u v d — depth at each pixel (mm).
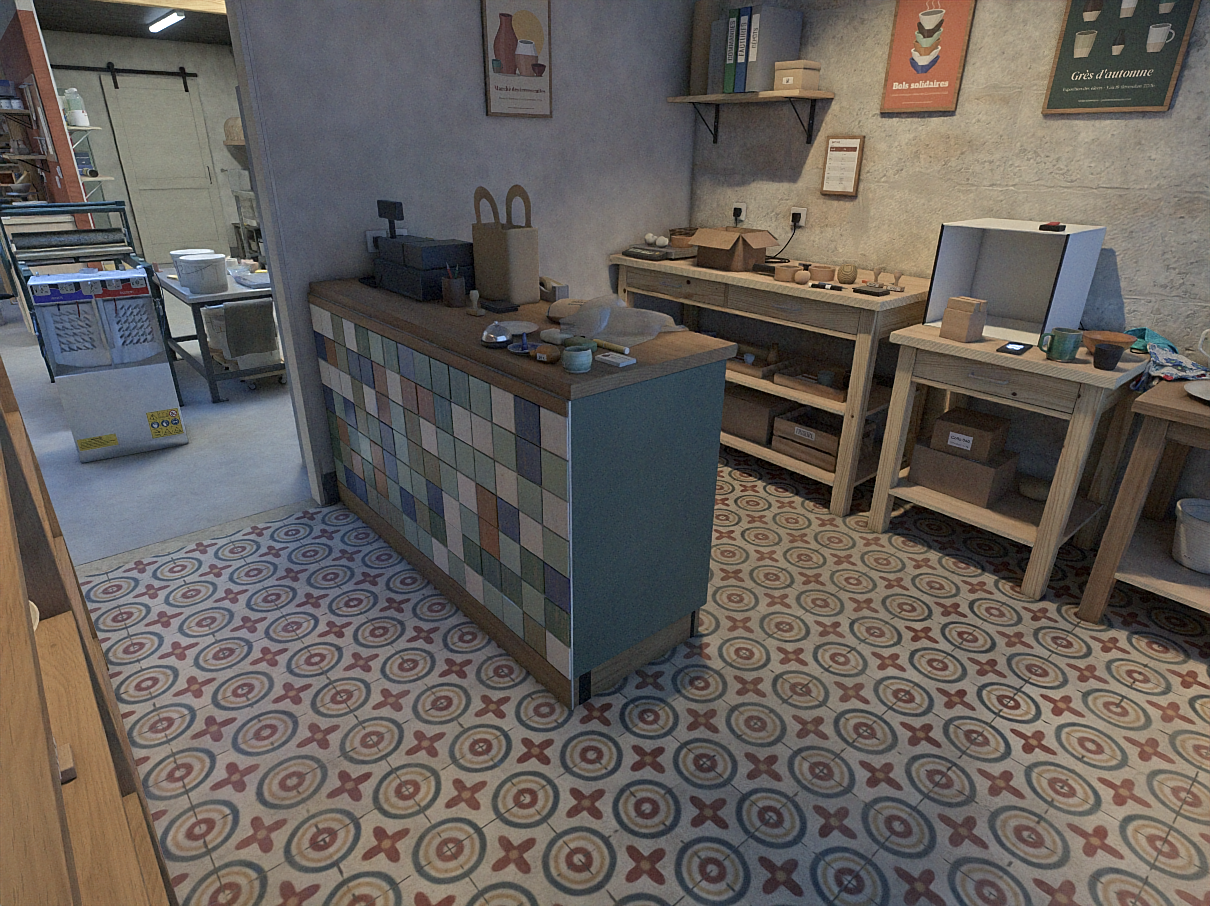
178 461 3361
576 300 2093
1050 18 2403
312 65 2430
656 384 1711
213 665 2049
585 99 3178
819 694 1959
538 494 1731
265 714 1874
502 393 1741
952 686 1991
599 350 1793
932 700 1940
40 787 294
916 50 2733
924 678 2021
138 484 3131
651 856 1508
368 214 2711
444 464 2104
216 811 1601
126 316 3490
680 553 1999
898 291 2660
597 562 1775
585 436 1609
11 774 300
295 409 3198
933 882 1459
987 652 2127
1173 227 2298
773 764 1735
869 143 2983
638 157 3479
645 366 1667
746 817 1597
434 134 2781
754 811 1612
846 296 2591
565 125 3153
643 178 3542
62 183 5148
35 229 5006
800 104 3179
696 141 3672
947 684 1999
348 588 2409
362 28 2495
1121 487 2100
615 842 1537
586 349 1632
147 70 8141
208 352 4011
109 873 626
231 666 2045
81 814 681
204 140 8701
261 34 2306
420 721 1856
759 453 3148
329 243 2651
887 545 2697
